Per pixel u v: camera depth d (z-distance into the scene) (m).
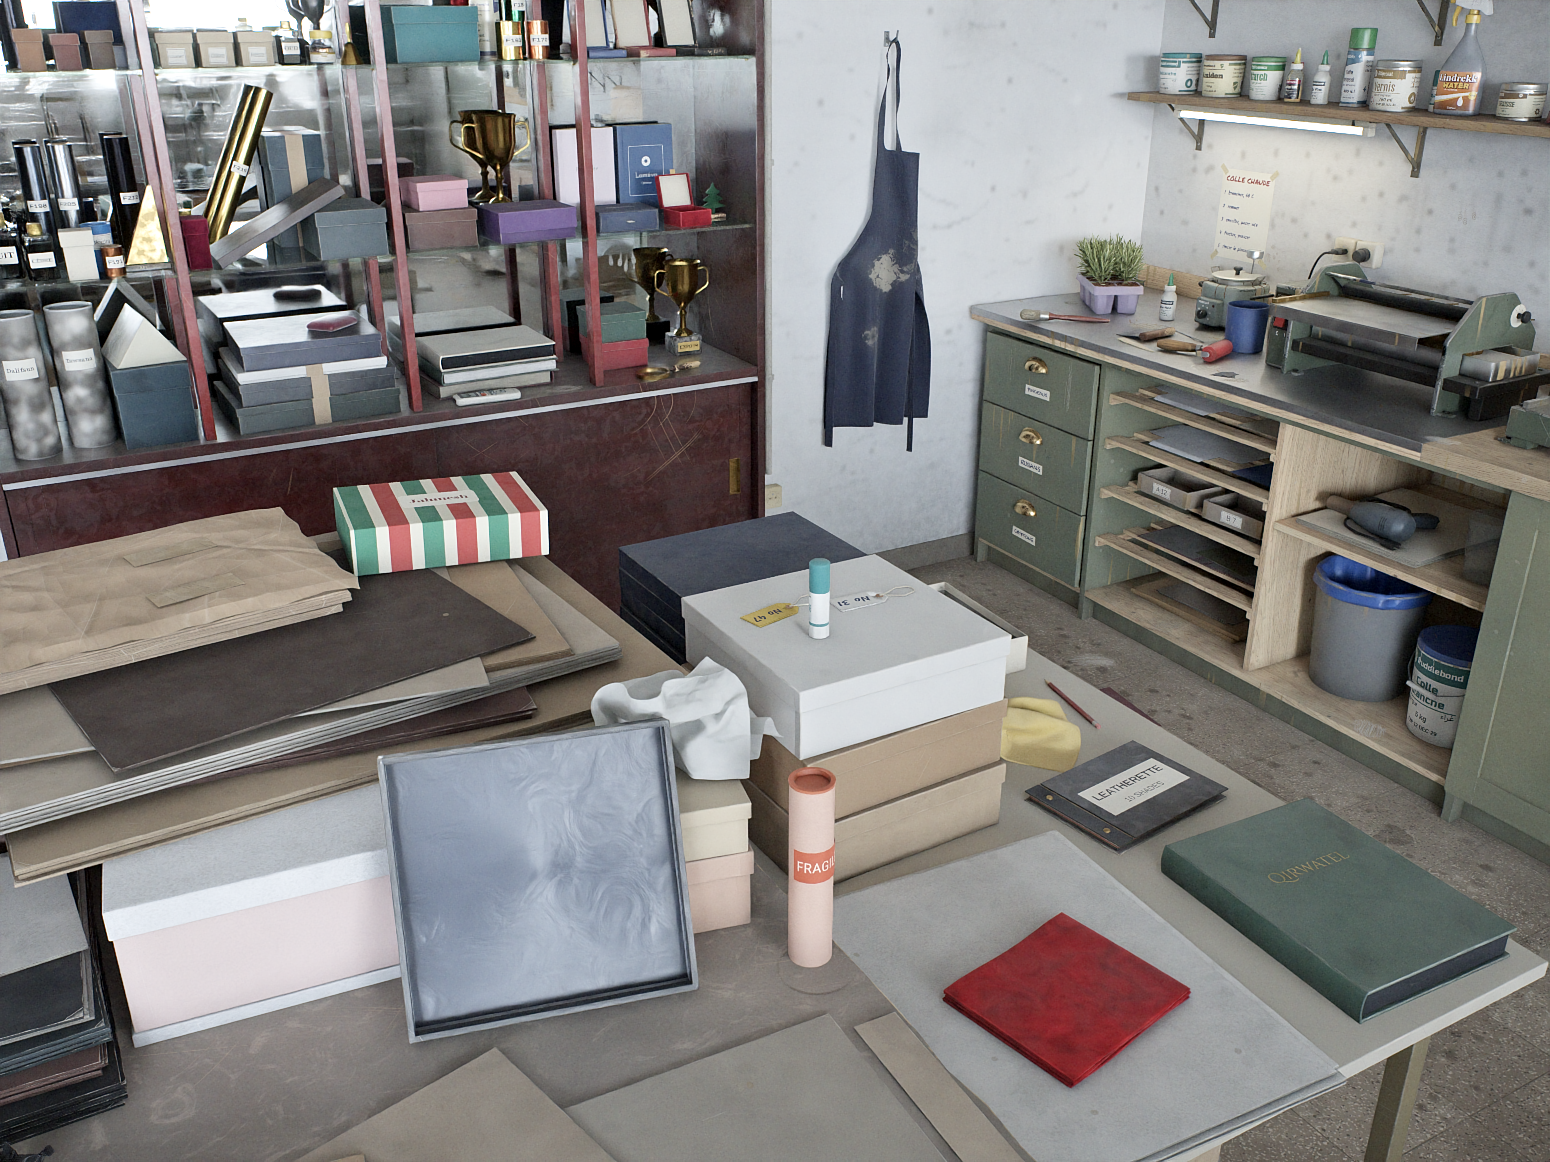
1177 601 3.932
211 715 1.389
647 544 2.008
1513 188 3.339
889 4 3.730
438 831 1.267
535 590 1.716
